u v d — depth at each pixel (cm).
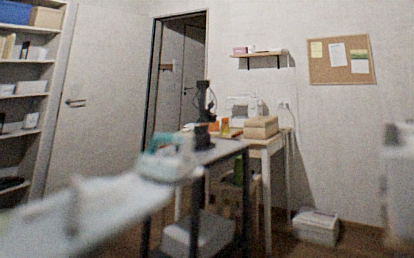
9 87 202.2
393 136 87.3
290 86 249.5
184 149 91.3
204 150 163.6
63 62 258.3
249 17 289.1
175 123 376.9
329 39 243.5
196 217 134.5
